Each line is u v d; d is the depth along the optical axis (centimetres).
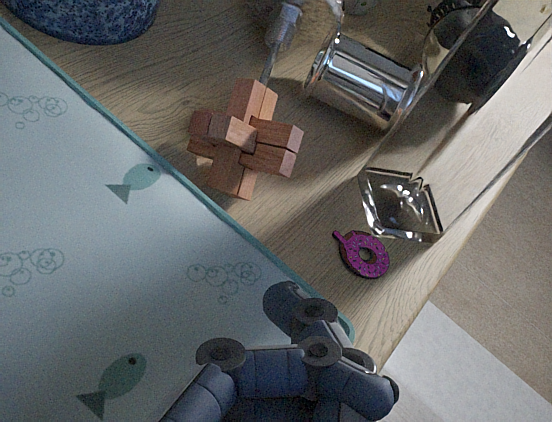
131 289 34.6
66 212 35.5
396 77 51.0
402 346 156.8
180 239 37.4
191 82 50.9
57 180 36.4
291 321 28.7
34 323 31.6
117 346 32.4
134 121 46.6
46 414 29.5
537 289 185.0
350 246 46.8
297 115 53.2
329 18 53.4
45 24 47.4
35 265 33.1
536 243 195.8
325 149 52.2
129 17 48.8
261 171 48.4
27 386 30.0
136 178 38.4
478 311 172.3
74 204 35.9
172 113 48.4
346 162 52.2
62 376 30.7
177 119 48.2
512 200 203.0
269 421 25.3
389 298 46.1
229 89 52.0
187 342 33.8
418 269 48.6
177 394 22.7
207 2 57.0
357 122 55.4
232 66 53.6
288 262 44.7
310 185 49.4
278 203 47.3
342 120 54.8
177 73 50.9
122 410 30.7
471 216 54.0
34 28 47.9
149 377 32.1
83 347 31.9
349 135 54.1
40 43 47.5
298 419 25.4
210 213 39.6
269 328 36.0
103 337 32.5
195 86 50.8
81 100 40.8
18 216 34.3
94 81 47.4
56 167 36.9
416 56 64.1
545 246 196.6
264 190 47.5
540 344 173.8
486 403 156.5
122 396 31.1
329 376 24.1
